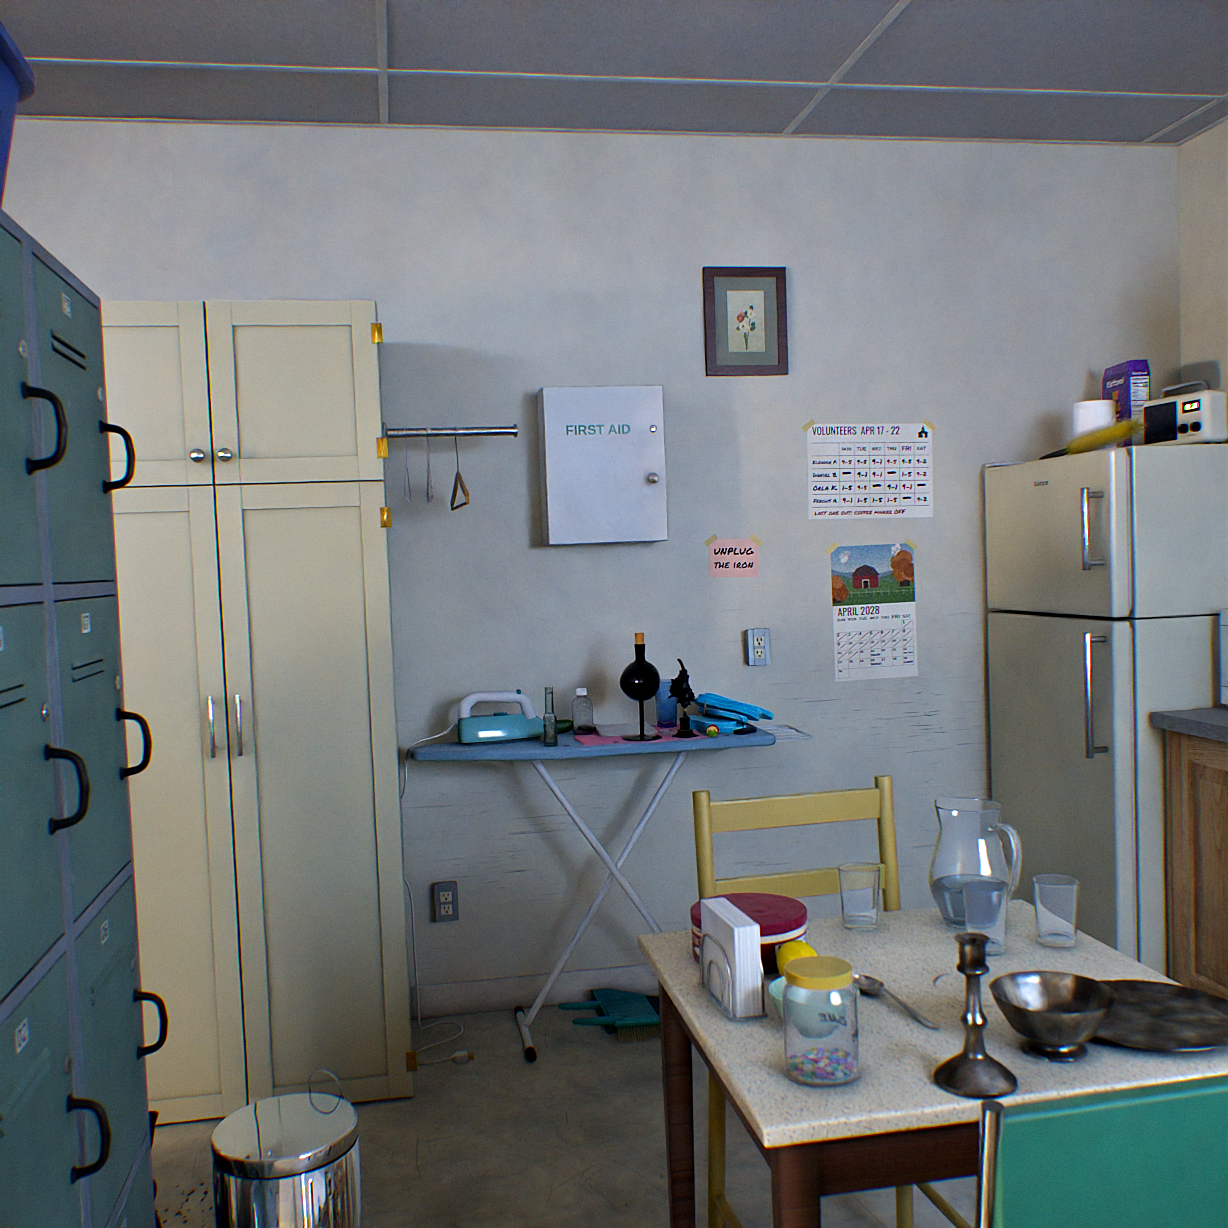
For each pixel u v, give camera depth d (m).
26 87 1.647
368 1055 3.107
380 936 3.098
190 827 3.004
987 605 3.918
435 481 3.629
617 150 3.680
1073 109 3.636
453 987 3.695
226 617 2.989
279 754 3.034
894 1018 1.636
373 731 3.064
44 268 1.551
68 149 3.410
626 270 3.701
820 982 1.427
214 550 2.977
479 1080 3.229
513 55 3.097
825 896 3.905
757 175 3.759
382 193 3.565
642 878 3.796
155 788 2.986
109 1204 1.652
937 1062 1.491
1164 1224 1.167
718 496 3.783
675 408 3.747
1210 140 3.844
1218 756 3.043
